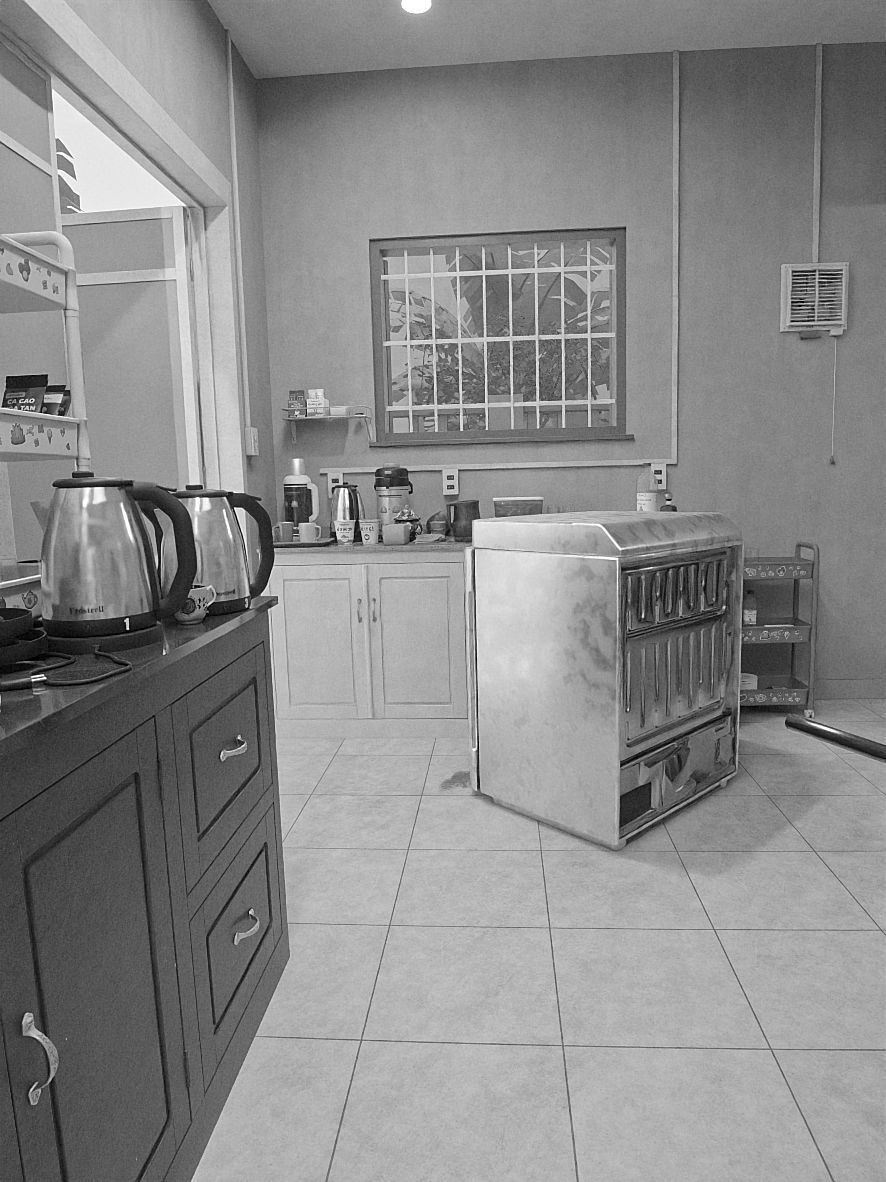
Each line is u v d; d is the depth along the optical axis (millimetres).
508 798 2503
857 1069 1375
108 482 1142
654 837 2316
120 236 3057
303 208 3546
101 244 3069
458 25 3112
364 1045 1481
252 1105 1338
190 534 1205
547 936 1826
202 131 2839
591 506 3636
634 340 3519
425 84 3433
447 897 2013
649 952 1751
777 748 3036
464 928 1869
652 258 3464
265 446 3576
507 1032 1506
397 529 3196
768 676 3601
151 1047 1074
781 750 3013
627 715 2190
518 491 3651
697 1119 1281
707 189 3406
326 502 3726
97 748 947
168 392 3126
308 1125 1293
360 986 1660
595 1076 1385
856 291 3418
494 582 2442
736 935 1804
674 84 3344
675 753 2387
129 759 1031
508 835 2359
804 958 1706
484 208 3488
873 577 3584
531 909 1945
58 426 1405
